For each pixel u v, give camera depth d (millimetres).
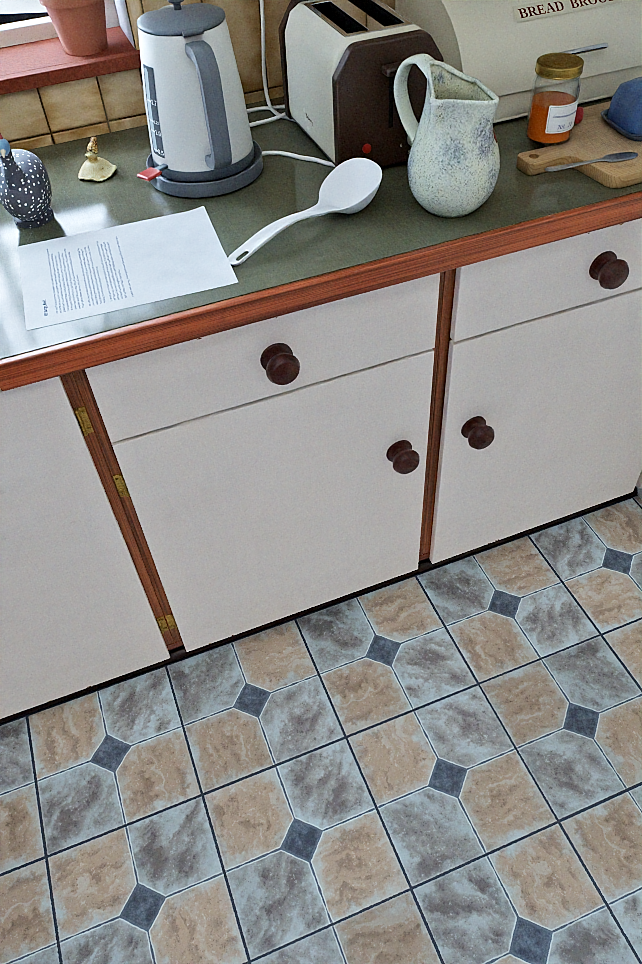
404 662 1628
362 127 1141
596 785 1436
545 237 1108
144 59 1077
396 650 1648
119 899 1346
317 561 1514
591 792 1428
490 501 1594
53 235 1127
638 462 1707
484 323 1226
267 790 1461
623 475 1722
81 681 1501
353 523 1470
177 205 1168
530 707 1546
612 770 1453
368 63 1078
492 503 1602
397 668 1619
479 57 1217
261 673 1627
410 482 1447
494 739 1505
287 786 1464
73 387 1046
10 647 1349
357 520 1468
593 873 1335
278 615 1597
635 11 1273
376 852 1377
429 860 1363
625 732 1501
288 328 1089
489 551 1810
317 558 1506
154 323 969
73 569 1270
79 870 1381
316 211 1092
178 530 1299
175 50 1044
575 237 1170
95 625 1395
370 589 1749
